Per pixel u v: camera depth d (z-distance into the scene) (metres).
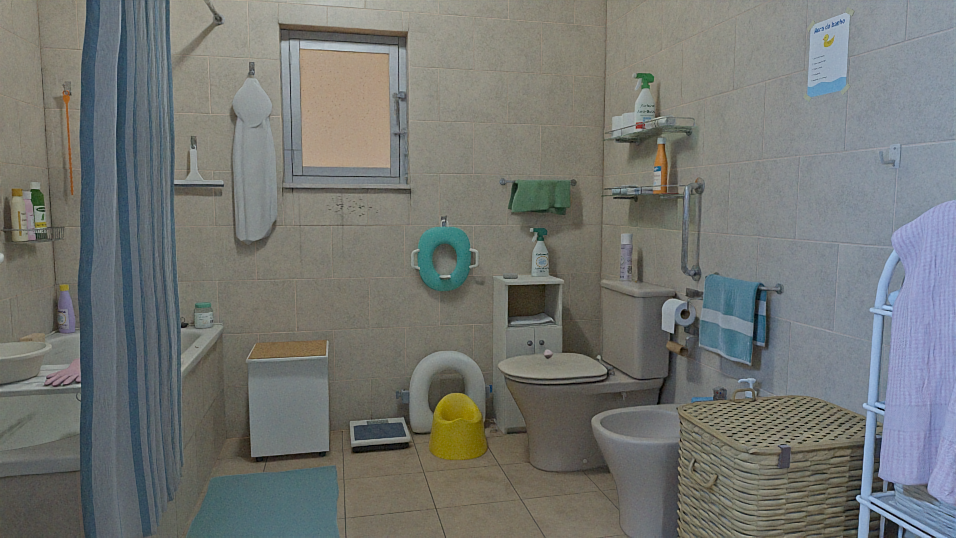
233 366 2.997
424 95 3.072
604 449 2.085
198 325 2.852
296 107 3.032
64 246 2.779
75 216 2.777
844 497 1.491
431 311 3.191
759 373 2.125
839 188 1.770
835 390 1.799
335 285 3.068
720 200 2.321
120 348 1.479
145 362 1.544
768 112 2.053
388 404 3.189
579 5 3.204
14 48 2.462
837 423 1.592
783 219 1.996
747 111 2.158
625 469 2.047
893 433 1.233
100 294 1.379
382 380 3.169
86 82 1.349
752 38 2.123
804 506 1.465
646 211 2.875
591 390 2.573
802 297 1.921
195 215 2.890
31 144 2.589
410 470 2.677
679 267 2.609
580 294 3.368
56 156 2.736
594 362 2.715
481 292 3.241
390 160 3.161
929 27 1.490
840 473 1.482
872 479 1.363
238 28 2.851
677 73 2.591
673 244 2.651
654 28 2.767
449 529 2.191
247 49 2.868
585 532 2.174
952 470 1.080
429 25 3.044
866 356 1.691
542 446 2.658
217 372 2.838
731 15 2.232
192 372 2.351
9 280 2.392
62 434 2.554
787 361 1.991
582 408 2.601
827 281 1.821
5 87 2.389
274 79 2.908
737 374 2.243
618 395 2.700
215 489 2.475
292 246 3.003
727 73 2.262
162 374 1.694
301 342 2.980
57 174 2.744
